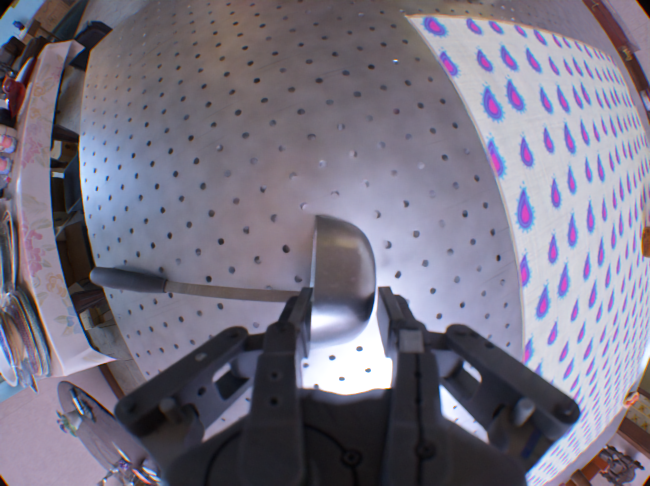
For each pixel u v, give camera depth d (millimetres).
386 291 113
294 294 170
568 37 129
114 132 167
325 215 170
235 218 172
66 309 441
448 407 184
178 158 169
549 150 156
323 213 170
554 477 218
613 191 153
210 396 60
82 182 173
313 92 162
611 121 140
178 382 52
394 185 167
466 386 65
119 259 178
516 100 153
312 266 173
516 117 155
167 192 171
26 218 329
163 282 166
